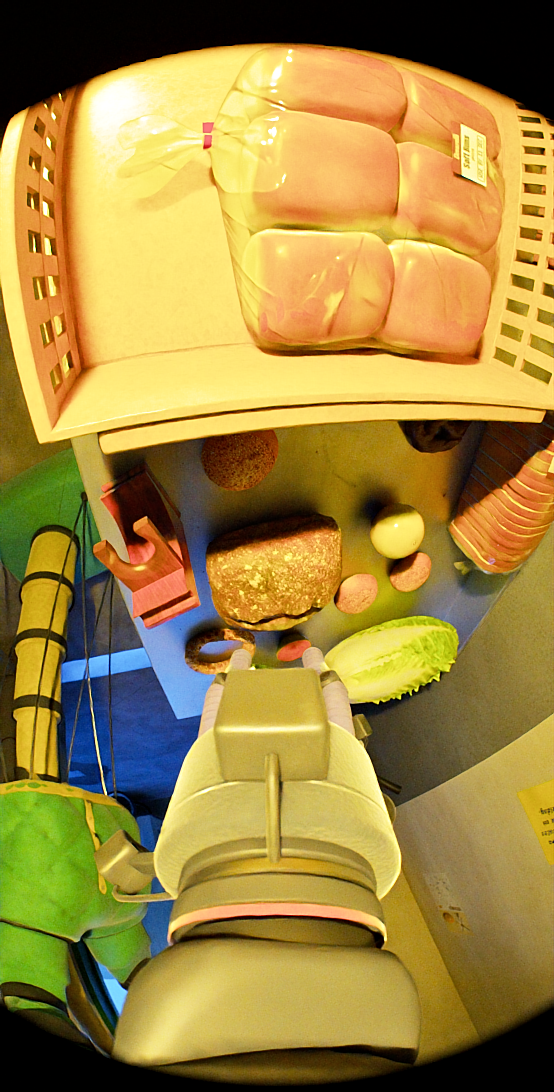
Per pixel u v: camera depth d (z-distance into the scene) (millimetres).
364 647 605
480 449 434
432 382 221
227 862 77
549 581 520
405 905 1073
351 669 594
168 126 105
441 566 624
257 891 66
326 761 93
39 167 82
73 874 372
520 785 601
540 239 226
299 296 194
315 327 215
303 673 119
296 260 177
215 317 239
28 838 370
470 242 186
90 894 373
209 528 402
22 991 148
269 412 185
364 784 105
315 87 79
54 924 291
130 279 198
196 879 76
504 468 401
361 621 662
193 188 161
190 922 67
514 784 619
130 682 2140
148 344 237
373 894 73
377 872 88
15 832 373
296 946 53
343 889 69
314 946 53
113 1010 607
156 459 323
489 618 677
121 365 231
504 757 653
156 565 282
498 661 663
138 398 175
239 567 379
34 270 119
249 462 318
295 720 92
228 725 91
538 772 554
